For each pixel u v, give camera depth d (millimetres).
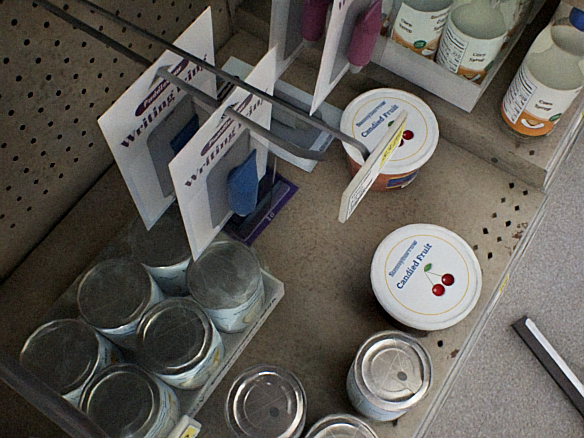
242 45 818
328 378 628
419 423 611
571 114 729
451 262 607
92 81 629
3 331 644
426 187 728
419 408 617
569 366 1489
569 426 1428
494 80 749
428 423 640
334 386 625
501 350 1504
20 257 682
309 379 628
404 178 686
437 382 628
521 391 1461
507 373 1479
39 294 663
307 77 796
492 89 743
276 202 715
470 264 606
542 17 795
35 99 571
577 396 1424
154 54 700
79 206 710
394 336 552
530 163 700
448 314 584
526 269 1598
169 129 422
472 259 608
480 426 1425
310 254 688
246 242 692
